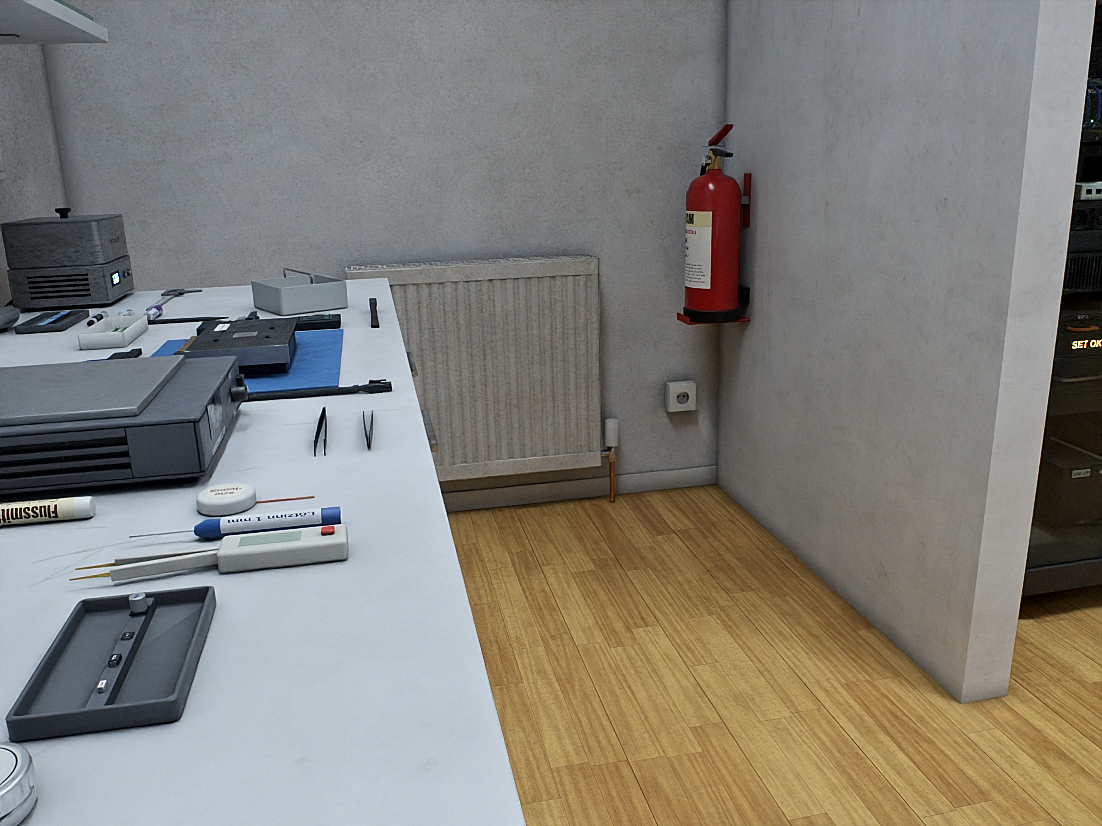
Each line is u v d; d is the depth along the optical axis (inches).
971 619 61.64
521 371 95.10
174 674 16.01
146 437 25.08
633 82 93.23
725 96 95.55
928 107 61.65
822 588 81.22
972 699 63.66
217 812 12.68
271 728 14.60
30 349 46.82
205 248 88.61
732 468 102.39
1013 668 67.64
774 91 84.28
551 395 96.43
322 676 16.07
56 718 14.30
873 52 67.61
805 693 65.44
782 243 85.41
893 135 66.05
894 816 52.87
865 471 73.98
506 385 95.26
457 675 16.01
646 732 61.54
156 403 26.76
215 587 19.59
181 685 15.09
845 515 77.82
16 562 21.05
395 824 12.40
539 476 102.87
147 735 14.46
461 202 92.78
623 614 77.64
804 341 82.69
